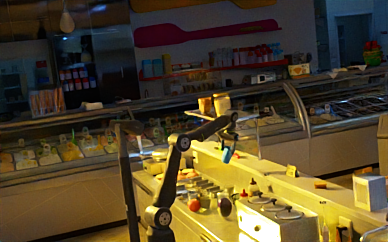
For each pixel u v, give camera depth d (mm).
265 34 9996
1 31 7838
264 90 6834
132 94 8596
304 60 9885
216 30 9598
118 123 2716
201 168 4265
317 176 6862
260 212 2665
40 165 5946
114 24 8398
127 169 2727
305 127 6667
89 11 8248
